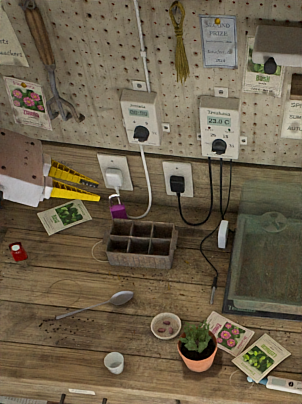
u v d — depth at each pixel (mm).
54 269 1439
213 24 1112
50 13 1143
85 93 1285
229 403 1282
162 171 1438
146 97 1245
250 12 1086
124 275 1433
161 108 1289
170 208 1539
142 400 1361
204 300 1398
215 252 1470
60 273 1434
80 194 1008
